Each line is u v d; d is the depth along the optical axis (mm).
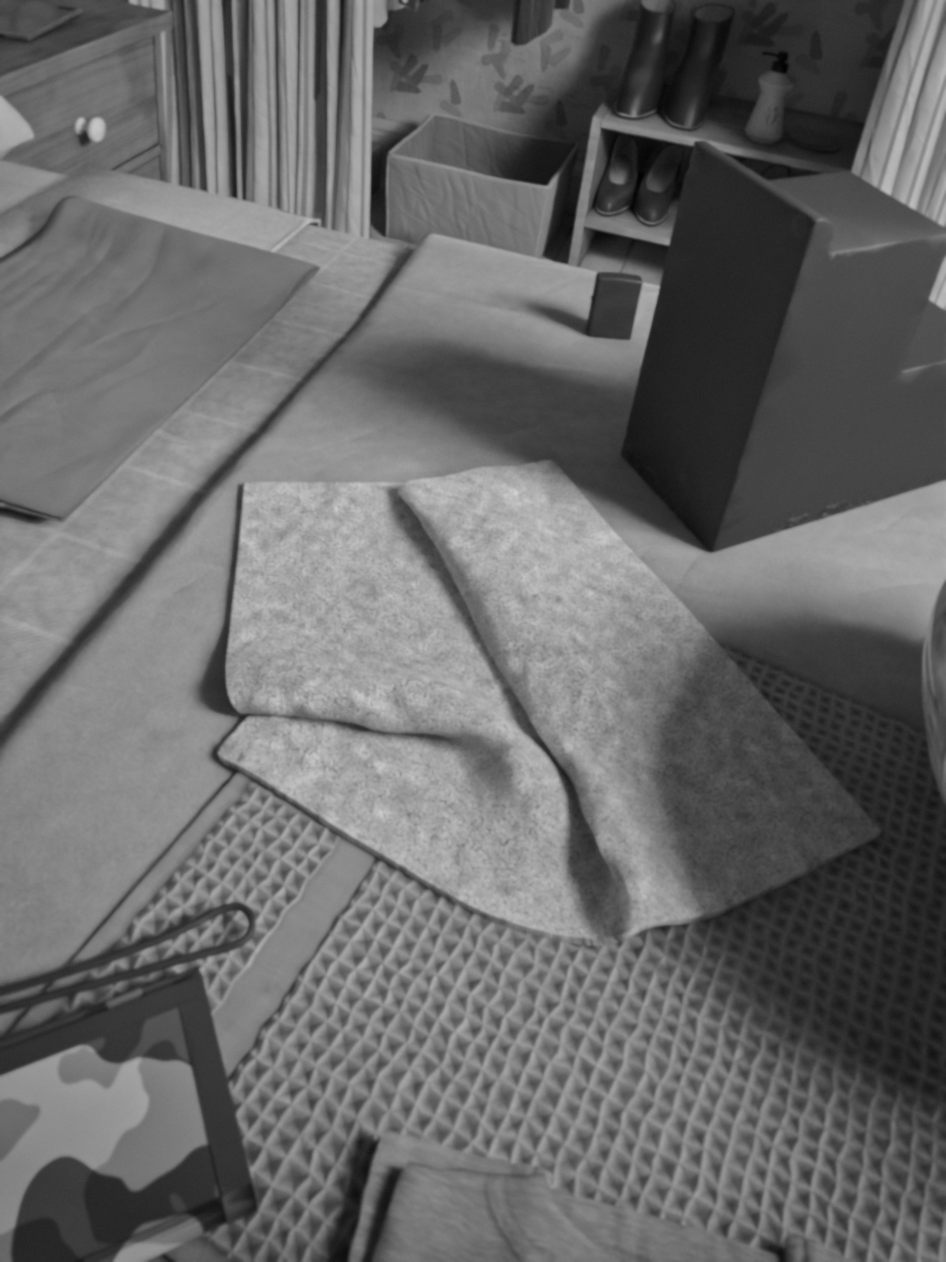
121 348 778
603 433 760
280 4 1900
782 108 2067
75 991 395
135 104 1484
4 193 1022
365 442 719
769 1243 356
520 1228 344
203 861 450
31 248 889
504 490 673
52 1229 327
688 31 2337
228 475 673
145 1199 336
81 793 473
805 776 518
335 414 742
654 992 425
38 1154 343
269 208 1032
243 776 487
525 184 2193
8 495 628
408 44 2534
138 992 392
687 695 553
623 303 859
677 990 426
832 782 516
